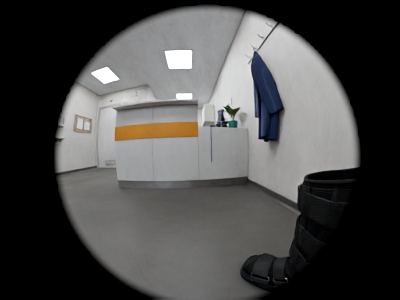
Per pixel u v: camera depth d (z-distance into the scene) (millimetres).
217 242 413
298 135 562
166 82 2564
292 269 128
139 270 218
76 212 392
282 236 376
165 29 939
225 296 155
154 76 2195
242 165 1280
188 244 399
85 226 322
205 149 1201
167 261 290
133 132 1058
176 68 2019
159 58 1607
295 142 593
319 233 101
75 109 1436
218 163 1232
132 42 1007
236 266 270
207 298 151
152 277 204
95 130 2335
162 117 1107
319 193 118
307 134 490
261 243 368
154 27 849
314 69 322
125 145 1056
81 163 1812
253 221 549
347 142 246
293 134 605
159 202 817
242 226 517
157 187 1153
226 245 389
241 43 1023
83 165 1884
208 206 779
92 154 2265
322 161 395
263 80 725
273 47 555
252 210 675
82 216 386
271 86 676
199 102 4154
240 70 1243
